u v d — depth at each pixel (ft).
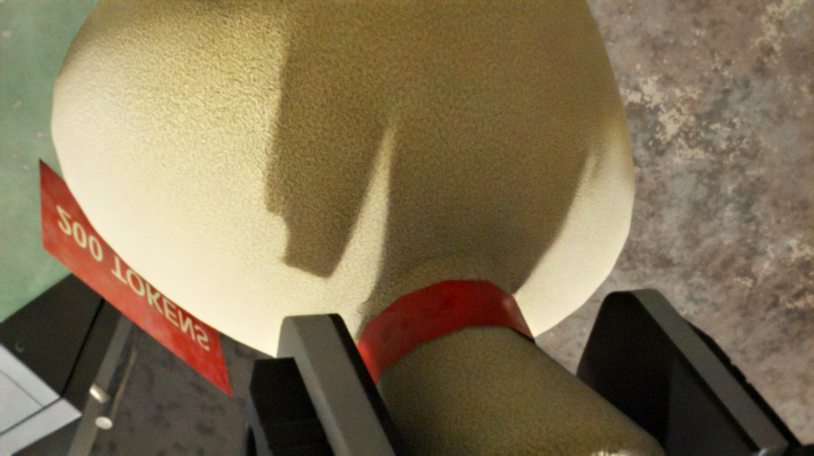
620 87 4.033
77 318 2.066
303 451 0.360
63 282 2.082
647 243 4.476
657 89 4.028
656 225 4.417
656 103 4.066
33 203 0.947
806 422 5.118
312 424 0.373
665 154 4.204
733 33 3.862
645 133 4.150
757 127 4.103
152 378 3.311
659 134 4.149
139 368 3.299
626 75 4.000
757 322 4.720
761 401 0.437
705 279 4.580
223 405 3.465
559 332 4.801
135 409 3.167
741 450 0.392
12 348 1.856
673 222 4.403
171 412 3.270
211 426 3.357
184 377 3.422
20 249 0.981
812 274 4.538
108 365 3.208
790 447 0.412
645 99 4.058
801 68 3.930
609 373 0.482
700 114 4.083
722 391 0.417
